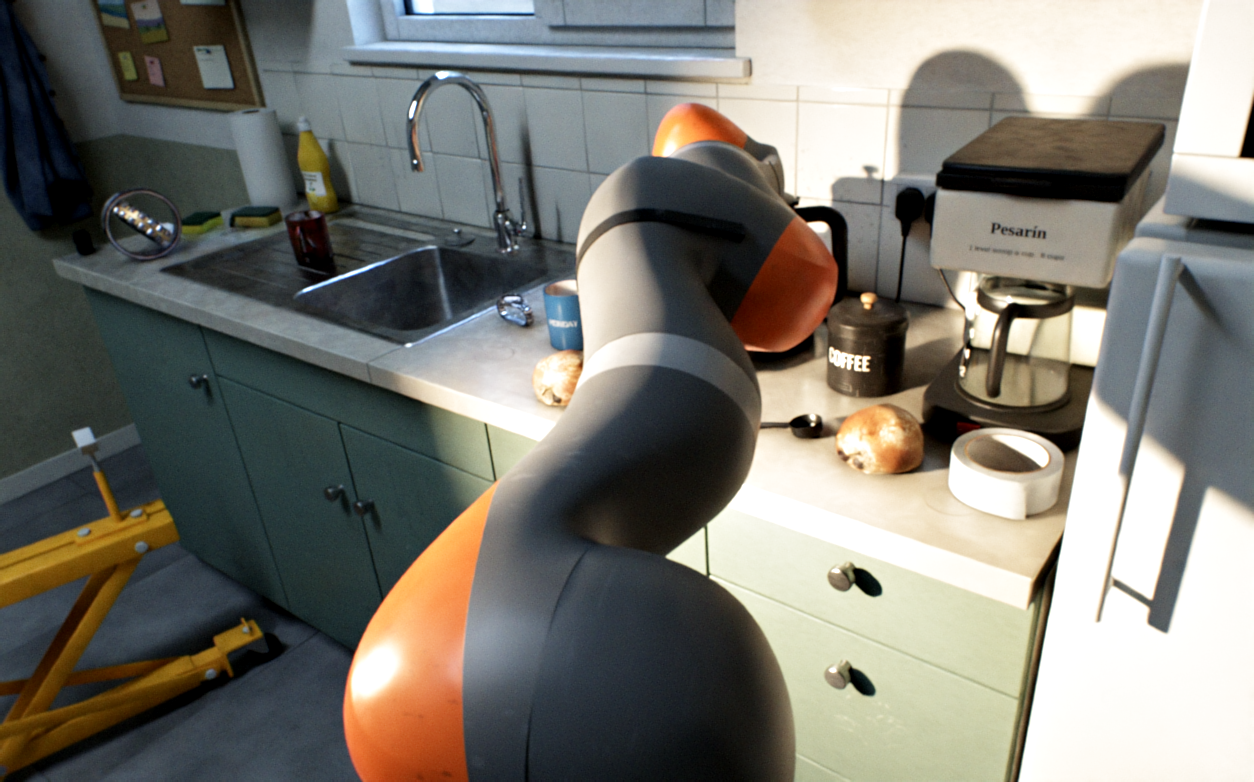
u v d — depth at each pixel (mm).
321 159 2199
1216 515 764
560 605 453
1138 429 730
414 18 2060
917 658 1065
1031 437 1023
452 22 1995
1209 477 754
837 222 1307
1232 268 685
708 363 609
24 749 1897
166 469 2284
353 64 2119
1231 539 764
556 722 425
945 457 1084
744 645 467
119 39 2685
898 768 1154
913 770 1140
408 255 1938
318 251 1909
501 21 1910
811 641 1154
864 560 1046
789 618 1161
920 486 1033
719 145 939
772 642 1199
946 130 1364
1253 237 723
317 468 1789
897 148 1419
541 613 451
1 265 2764
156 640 2288
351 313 1854
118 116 2900
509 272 1862
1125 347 752
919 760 1126
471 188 2043
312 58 2199
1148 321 733
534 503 527
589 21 1751
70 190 2760
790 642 1178
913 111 1382
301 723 2010
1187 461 760
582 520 534
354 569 1878
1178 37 1151
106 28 2704
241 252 2024
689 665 439
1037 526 955
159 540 1889
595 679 428
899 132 1408
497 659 442
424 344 1496
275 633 2279
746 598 1194
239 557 2235
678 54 1605
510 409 1272
